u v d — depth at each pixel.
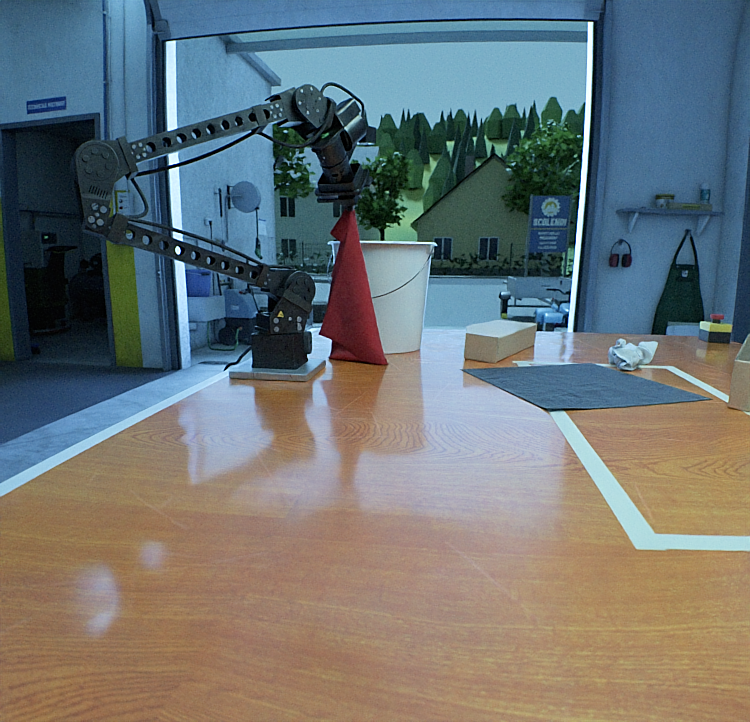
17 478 0.537
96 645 0.301
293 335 0.996
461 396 0.881
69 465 0.570
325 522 0.454
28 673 0.274
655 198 3.709
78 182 0.773
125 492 0.508
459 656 0.303
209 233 5.717
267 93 7.246
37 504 0.476
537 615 0.339
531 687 0.279
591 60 3.598
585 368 1.120
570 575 0.383
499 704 0.267
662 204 3.610
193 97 5.221
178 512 0.470
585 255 3.854
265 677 0.285
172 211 4.270
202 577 0.375
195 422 0.726
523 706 0.266
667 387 0.958
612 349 1.125
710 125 3.547
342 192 1.069
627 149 3.672
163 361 4.402
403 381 0.985
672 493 0.519
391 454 0.613
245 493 0.509
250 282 0.972
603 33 3.530
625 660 0.296
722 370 1.122
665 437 0.687
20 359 4.775
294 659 0.299
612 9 3.383
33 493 0.498
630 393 0.911
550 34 5.344
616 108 3.627
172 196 4.260
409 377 1.020
